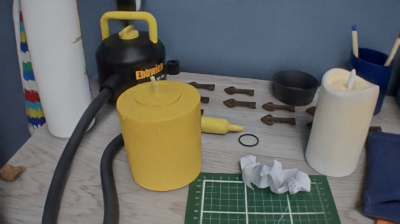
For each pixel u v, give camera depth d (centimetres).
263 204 36.0
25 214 34.0
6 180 38.7
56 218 33.3
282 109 53.9
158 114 33.6
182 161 36.6
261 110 54.0
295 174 38.5
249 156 41.3
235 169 41.7
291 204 35.9
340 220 33.7
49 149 44.8
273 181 34.9
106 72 51.6
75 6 40.4
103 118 51.9
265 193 37.5
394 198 32.6
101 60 51.1
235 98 57.4
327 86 36.3
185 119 34.2
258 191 37.8
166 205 36.4
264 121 50.3
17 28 68.7
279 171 39.0
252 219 34.2
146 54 51.1
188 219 34.3
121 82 50.4
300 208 35.3
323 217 33.9
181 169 37.0
